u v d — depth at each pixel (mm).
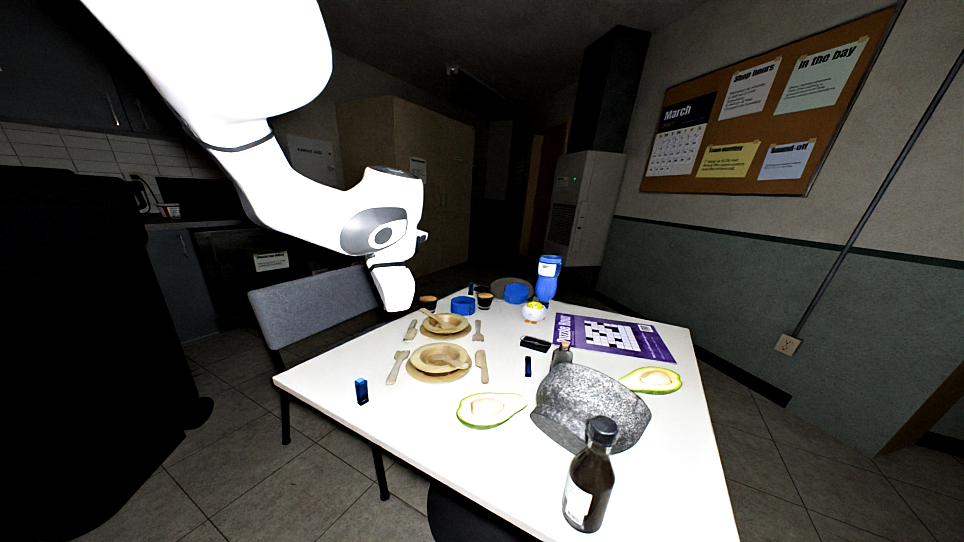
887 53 1049
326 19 1996
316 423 1166
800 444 1177
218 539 777
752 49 1446
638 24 1881
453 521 836
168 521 812
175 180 1589
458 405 500
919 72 987
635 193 2208
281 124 2249
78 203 668
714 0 1607
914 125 1001
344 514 850
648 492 368
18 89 1168
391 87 2988
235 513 839
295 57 173
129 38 149
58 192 615
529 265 3864
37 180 612
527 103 3659
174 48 149
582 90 2278
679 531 326
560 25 1934
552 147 3626
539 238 4078
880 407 1099
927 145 978
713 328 1687
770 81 1371
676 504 355
